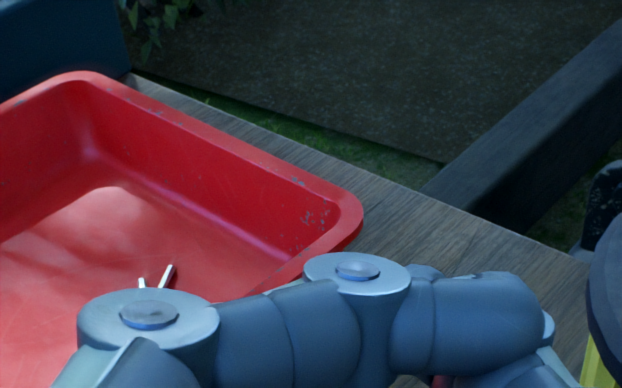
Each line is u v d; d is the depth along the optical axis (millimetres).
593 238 1020
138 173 436
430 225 393
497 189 1491
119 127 431
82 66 498
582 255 1057
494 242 380
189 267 384
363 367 121
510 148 1549
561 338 335
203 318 103
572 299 350
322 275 120
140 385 89
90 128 449
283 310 110
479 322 120
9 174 431
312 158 442
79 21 484
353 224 328
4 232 417
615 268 190
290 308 111
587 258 1045
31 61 471
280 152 449
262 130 466
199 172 398
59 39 479
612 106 1758
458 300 121
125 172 442
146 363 92
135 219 414
